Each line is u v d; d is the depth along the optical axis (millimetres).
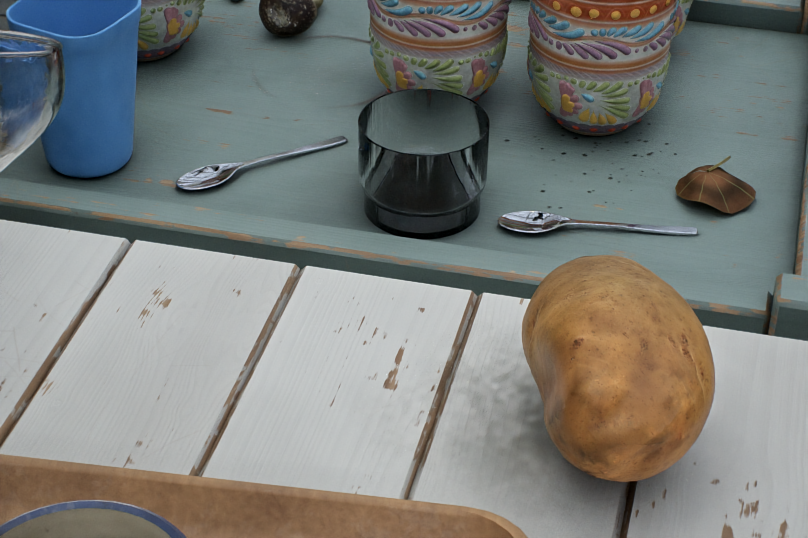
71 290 839
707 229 960
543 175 1004
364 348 805
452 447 749
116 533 583
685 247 946
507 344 808
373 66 1108
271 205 975
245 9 1171
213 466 737
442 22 999
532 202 981
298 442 750
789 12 1146
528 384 784
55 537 581
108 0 980
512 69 1107
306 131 1041
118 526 580
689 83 1095
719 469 739
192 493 689
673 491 728
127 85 973
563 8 977
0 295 835
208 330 814
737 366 797
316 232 921
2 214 948
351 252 909
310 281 847
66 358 796
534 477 734
